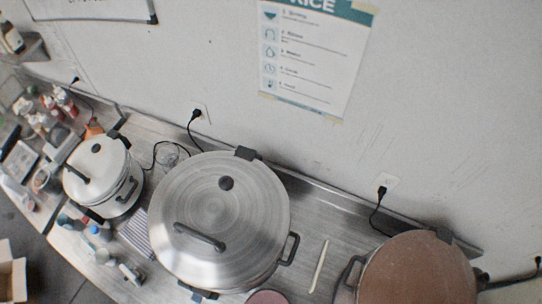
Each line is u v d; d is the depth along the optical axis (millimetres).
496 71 343
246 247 640
